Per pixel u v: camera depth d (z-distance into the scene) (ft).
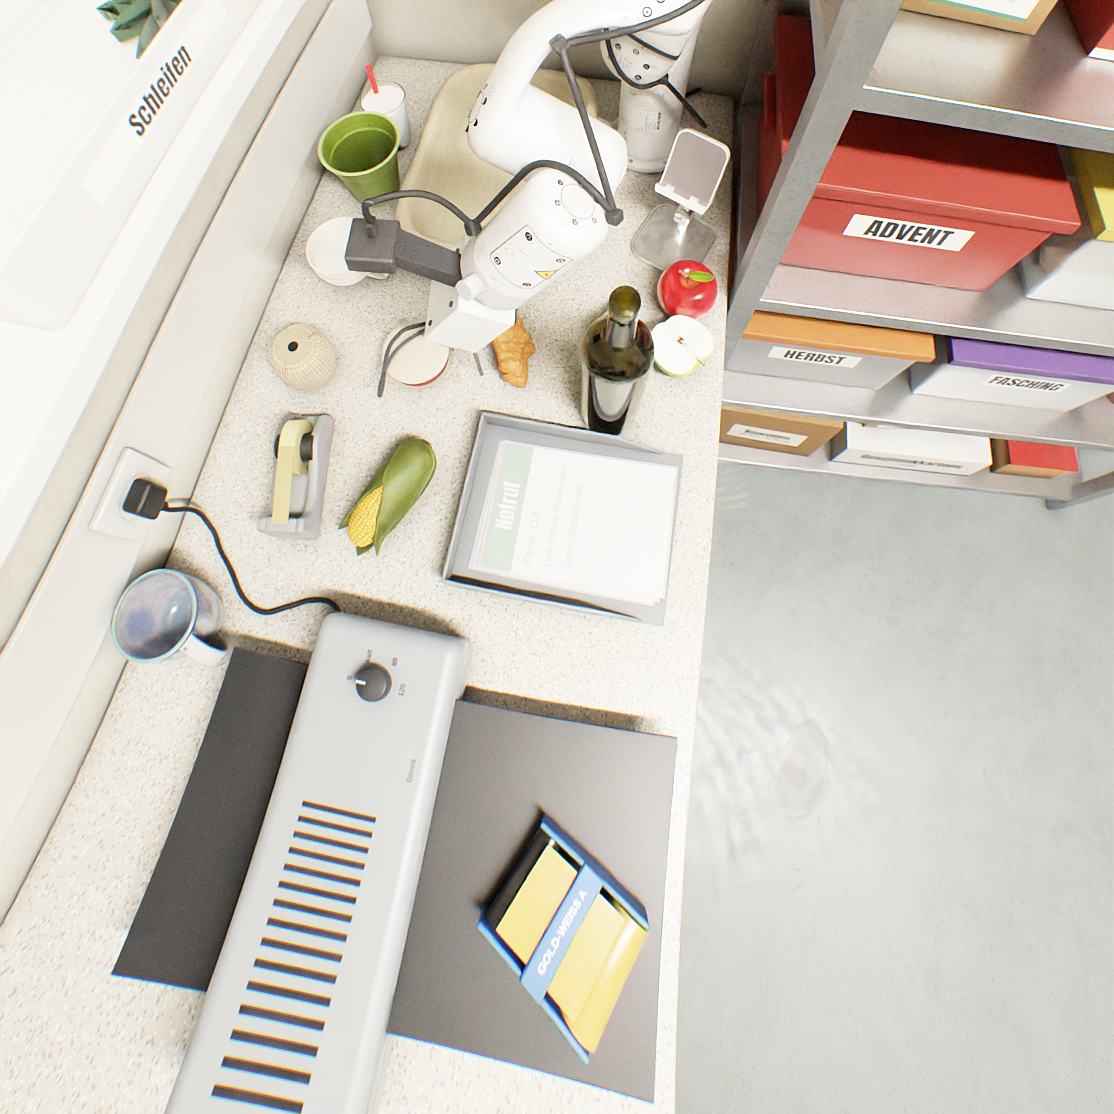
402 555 2.436
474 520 2.503
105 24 1.471
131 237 1.168
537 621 2.324
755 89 3.500
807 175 2.211
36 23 1.476
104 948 1.815
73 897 1.868
